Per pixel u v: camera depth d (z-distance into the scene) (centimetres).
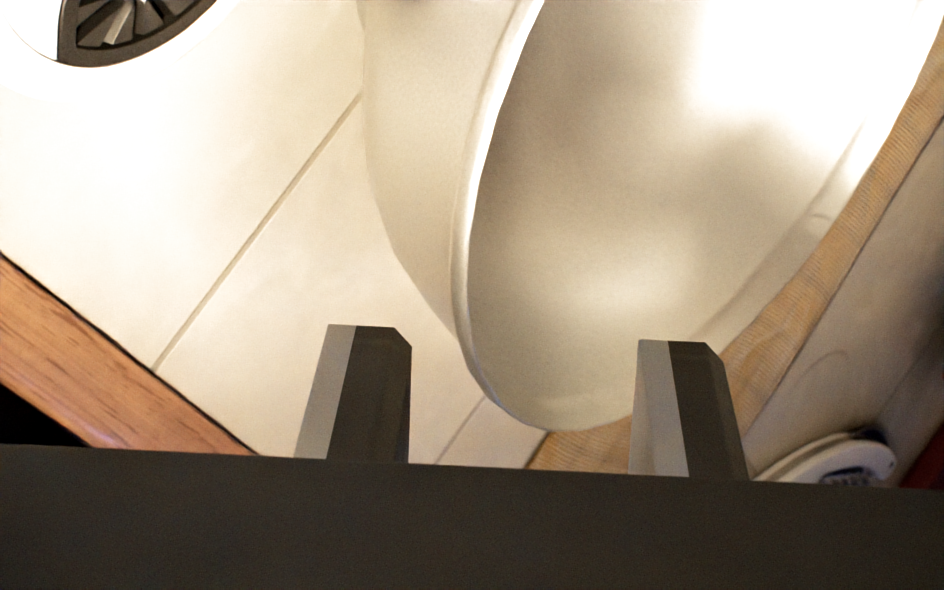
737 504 18.4
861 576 17.5
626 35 61.2
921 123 84.9
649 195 61.6
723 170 61.9
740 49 61.9
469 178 46.7
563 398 56.0
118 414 56.0
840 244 84.7
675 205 61.6
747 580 17.4
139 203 53.0
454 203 47.8
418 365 66.3
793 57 61.7
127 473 18.6
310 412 22.6
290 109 55.7
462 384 68.9
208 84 52.8
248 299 58.2
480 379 50.9
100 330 54.2
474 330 55.5
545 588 17.2
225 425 60.2
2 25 43.4
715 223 61.4
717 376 24.2
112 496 18.2
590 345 58.4
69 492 18.3
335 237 59.9
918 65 60.9
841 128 61.4
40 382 53.1
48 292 52.1
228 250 56.5
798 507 18.4
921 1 60.3
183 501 18.2
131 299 54.5
